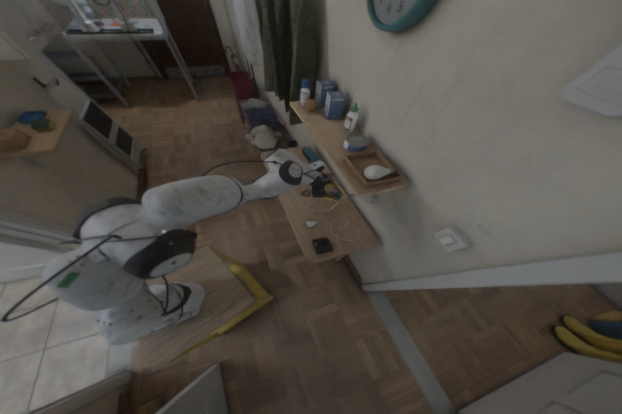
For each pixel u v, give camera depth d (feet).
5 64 3.571
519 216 1.330
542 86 1.033
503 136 1.259
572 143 1.006
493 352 4.268
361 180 2.080
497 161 1.337
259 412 3.520
